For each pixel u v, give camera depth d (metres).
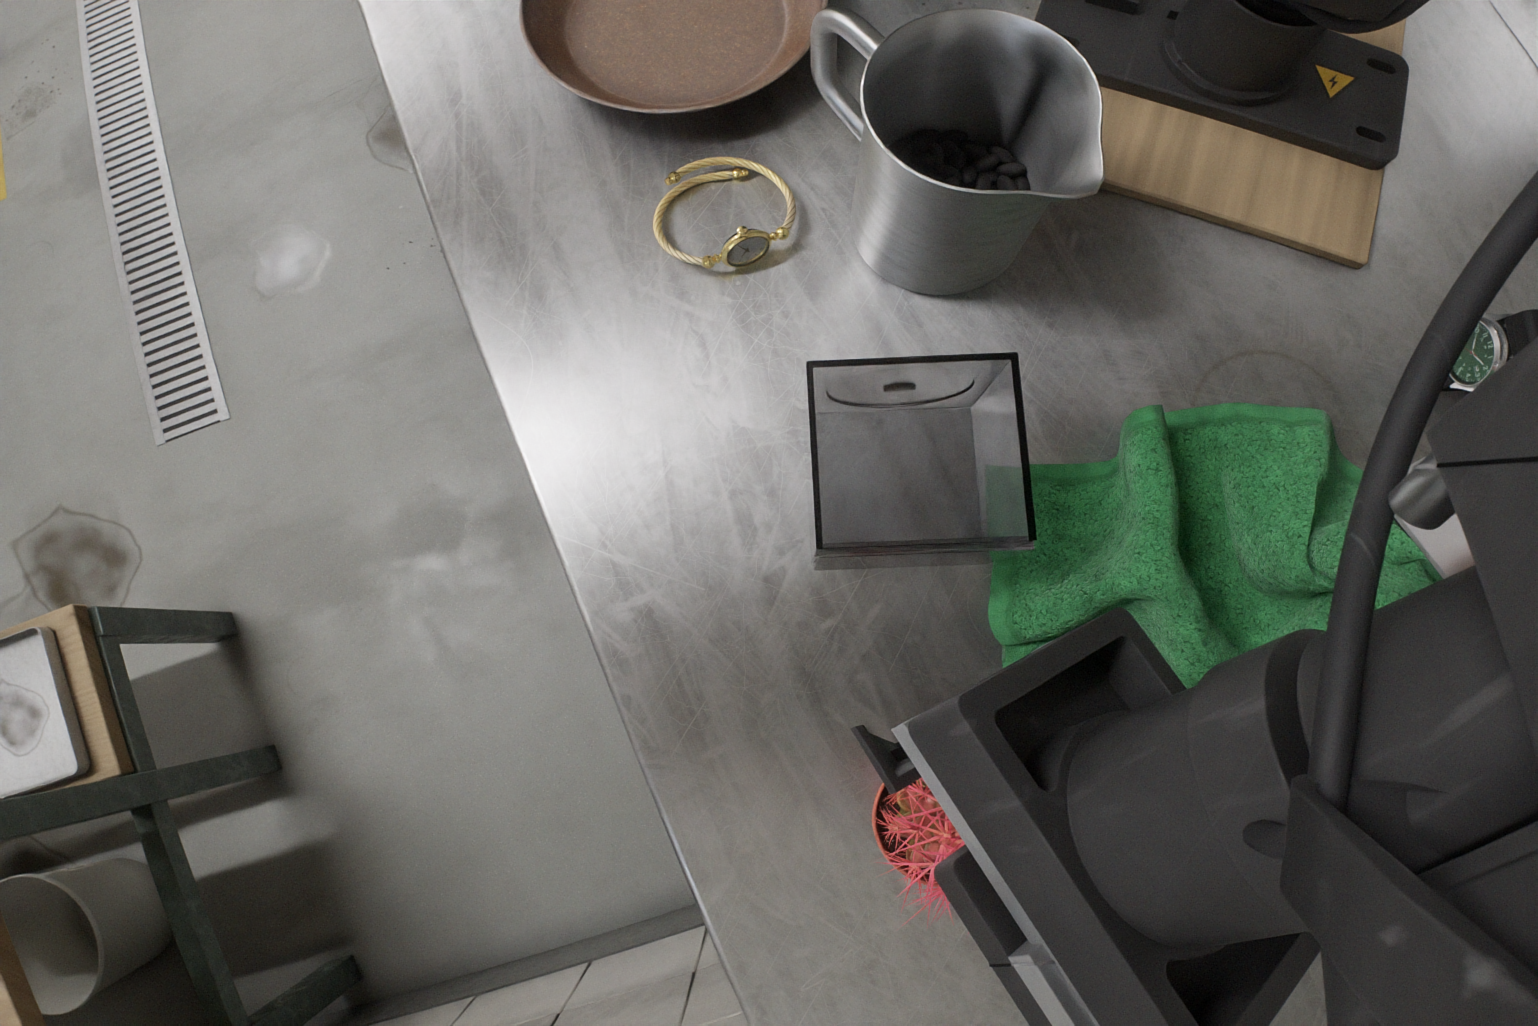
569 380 0.397
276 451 1.264
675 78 0.418
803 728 0.369
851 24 0.326
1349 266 0.400
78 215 1.344
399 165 1.341
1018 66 0.330
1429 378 0.124
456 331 1.290
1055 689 0.217
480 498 1.246
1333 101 0.395
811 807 0.363
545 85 0.424
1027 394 0.392
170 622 1.078
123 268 1.321
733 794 0.365
